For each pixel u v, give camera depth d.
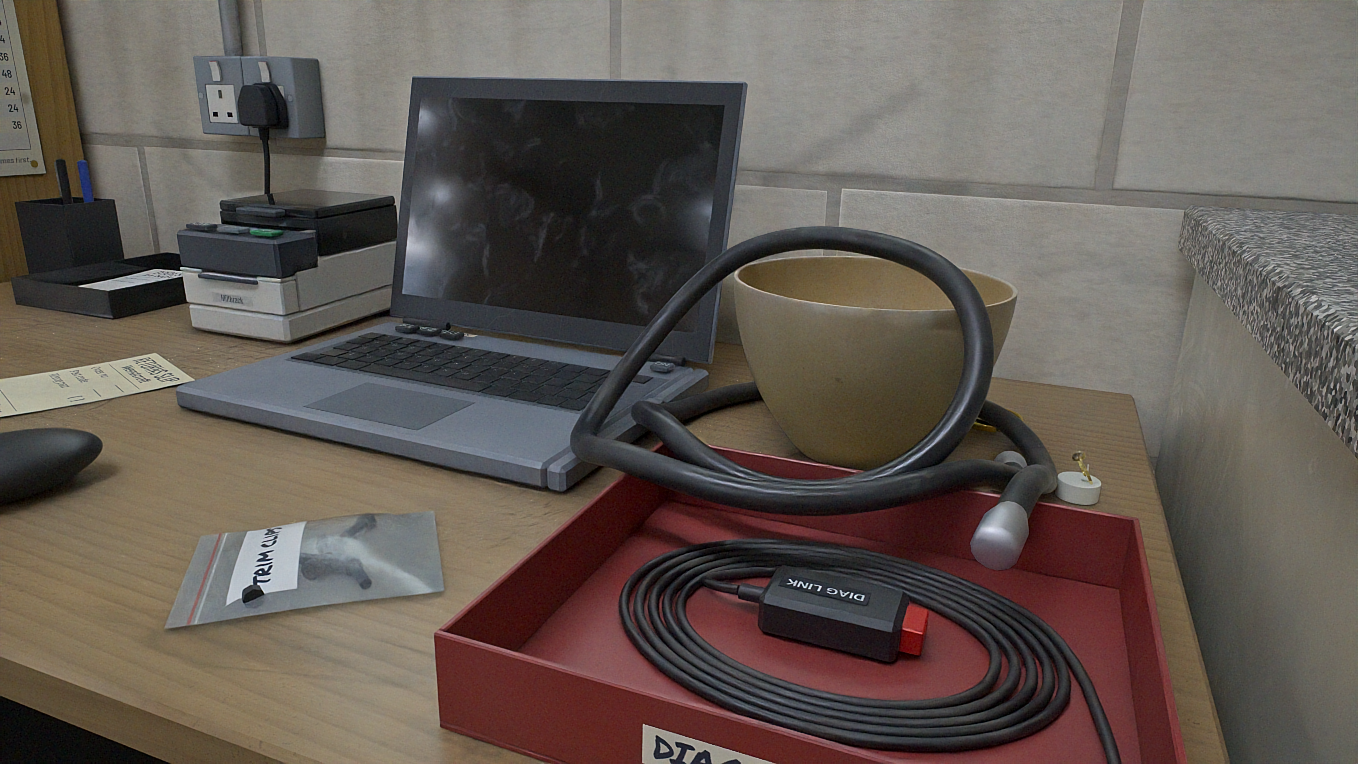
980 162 0.768
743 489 0.426
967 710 0.345
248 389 0.653
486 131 0.804
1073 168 0.742
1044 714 0.343
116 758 0.837
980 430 0.663
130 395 0.692
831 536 0.489
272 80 0.976
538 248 0.787
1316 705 0.335
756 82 0.821
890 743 0.327
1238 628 0.450
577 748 0.314
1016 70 0.738
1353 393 0.296
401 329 0.812
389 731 0.336
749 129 0.835
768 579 0.444
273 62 0.969
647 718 0.298
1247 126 0.688
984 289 0.610
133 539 0.473
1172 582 0.456
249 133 1.011
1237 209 0.677
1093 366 0.778
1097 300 0.762
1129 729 0.343
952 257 0.798
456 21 0.920
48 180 1.121
